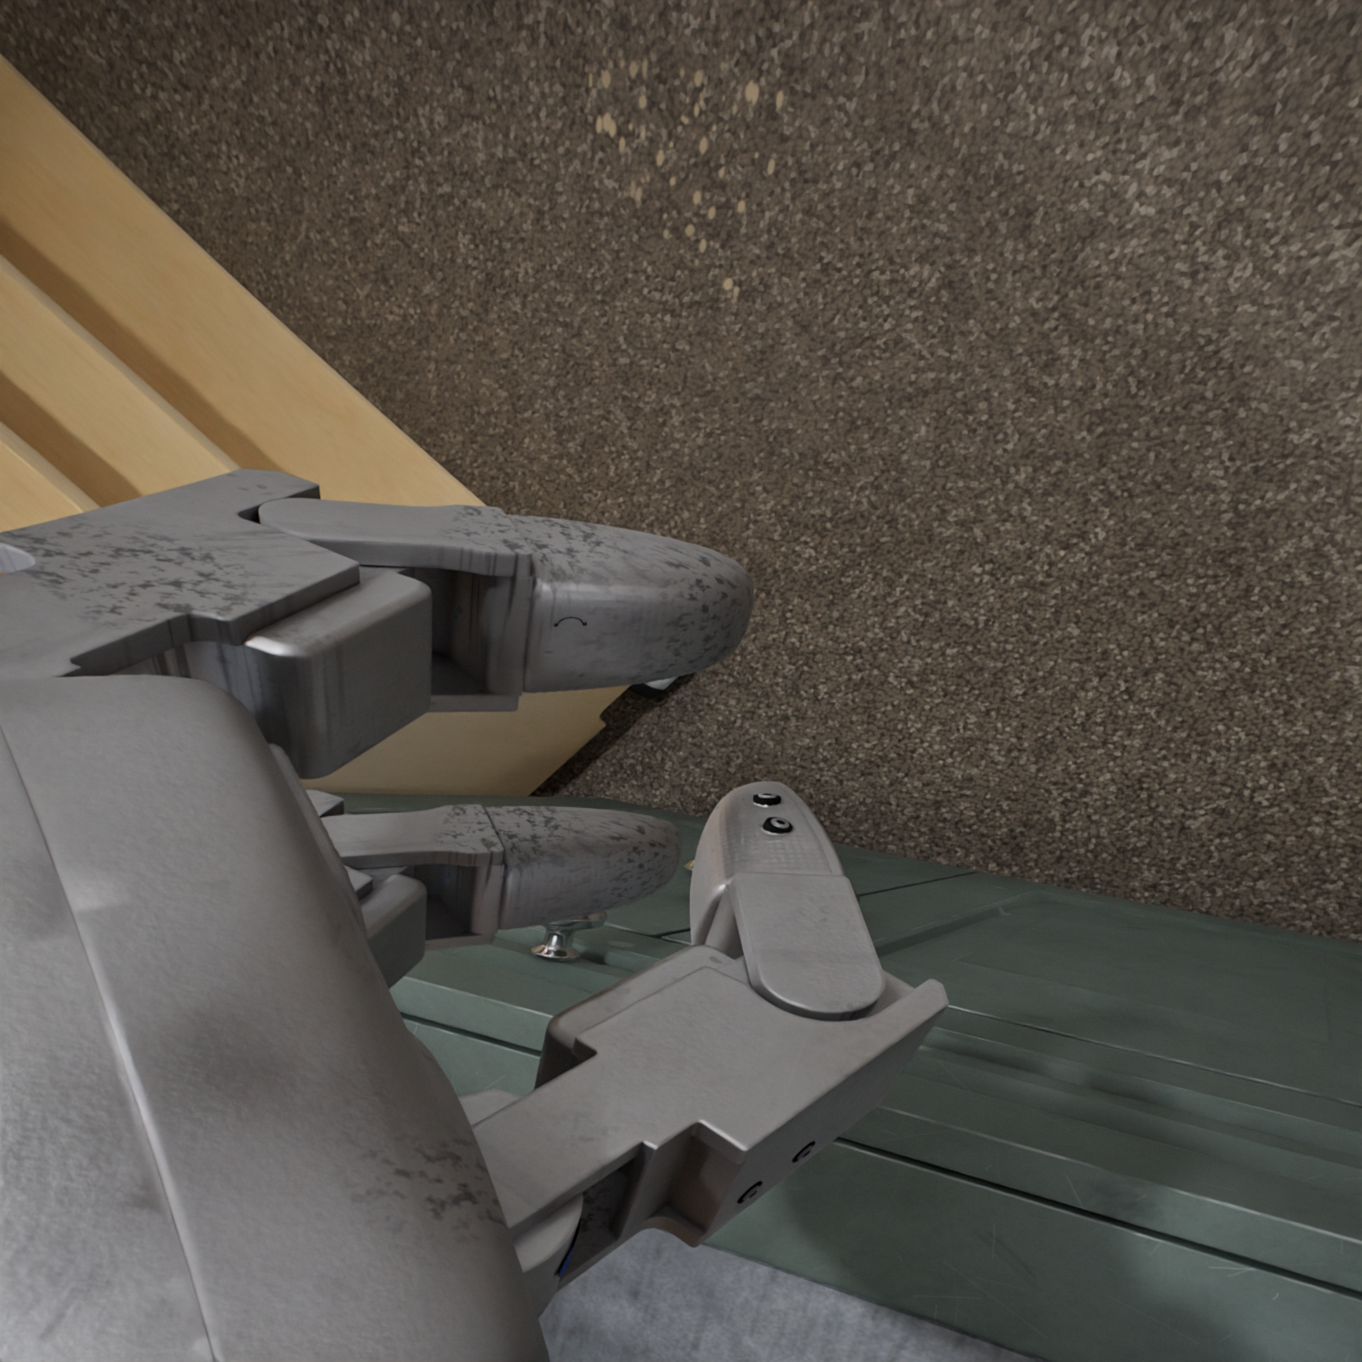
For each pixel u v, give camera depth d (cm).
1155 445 107.3
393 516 12.9
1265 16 101.9
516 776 125.4
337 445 126.0
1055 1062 44.6
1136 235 105.9
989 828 118.4
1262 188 102.4
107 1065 7.0
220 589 10.9
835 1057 11.4
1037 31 107.4
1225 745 109.0
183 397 132.2
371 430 124.2
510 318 129.2
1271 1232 31.7
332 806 16.9
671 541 14.7
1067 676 113.2
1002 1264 34.5
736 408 121.4
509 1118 10.0
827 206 115.1
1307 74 101.1
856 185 113.9
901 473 116.1
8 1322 6.4
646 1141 10.1
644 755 131.9
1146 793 112.2
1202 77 103.5
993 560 114.1
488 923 18.2
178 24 137.3
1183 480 106.9
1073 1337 34.1
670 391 123.8
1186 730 110.0
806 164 115.4
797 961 12.4
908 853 122.0
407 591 12.1
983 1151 34.4
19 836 7.7
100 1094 6.9
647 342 123.8
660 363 123.7
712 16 117.0
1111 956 72.7
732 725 127.2
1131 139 105.4
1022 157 108.5
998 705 116.1
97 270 132.7
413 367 134.7
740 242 118.7
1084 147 106.7
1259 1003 64.3
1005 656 115.1
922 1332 35.6
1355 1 100.1
